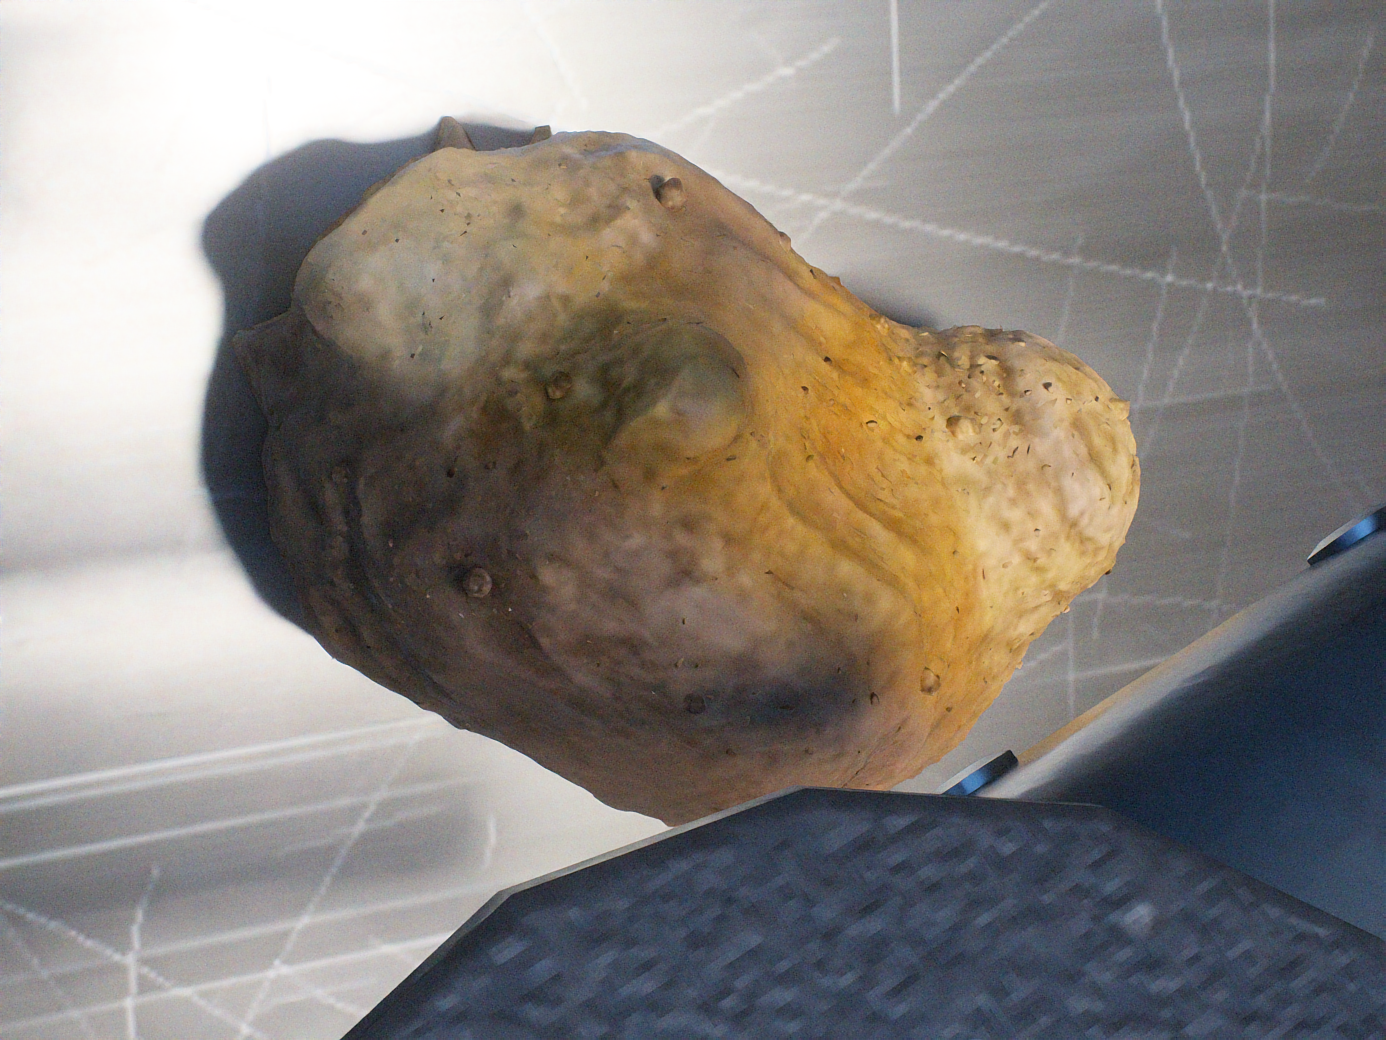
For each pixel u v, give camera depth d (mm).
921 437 192
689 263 180
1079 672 230
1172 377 228
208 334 195
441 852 210
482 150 201
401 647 184
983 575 194
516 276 177
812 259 213
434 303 178
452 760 209
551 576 173
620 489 171
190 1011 204
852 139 212
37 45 187
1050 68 218
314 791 205
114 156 191
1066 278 222
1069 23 218
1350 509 237
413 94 198
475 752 209
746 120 209
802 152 211
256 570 200
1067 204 221
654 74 205
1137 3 220
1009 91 217
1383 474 238
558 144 186
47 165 189
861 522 184
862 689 183
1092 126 221
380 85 197
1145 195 224
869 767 191
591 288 177
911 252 216
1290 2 226
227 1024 205
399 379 178
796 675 179
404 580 178
